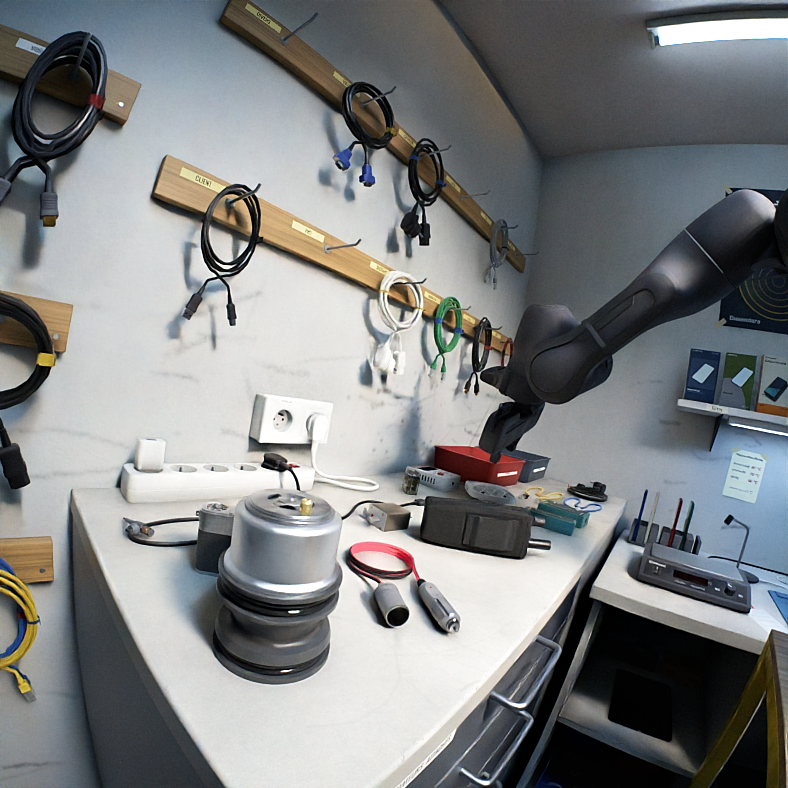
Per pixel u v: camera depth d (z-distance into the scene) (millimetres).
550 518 696
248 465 621
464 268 1081
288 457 720
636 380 1176
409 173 764
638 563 837
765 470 899
